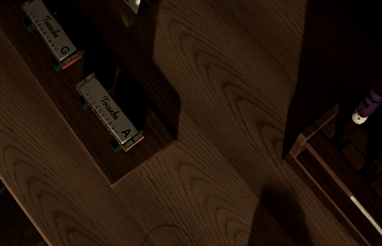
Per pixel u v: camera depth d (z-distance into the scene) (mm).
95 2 988
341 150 815
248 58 967
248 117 947
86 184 927
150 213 918
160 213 917
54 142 940
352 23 978
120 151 925
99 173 930
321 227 912
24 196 923
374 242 877
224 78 960
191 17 981
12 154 937
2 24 968
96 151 925
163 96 955
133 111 937
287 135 941
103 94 901
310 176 903
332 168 810
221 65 964
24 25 959
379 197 802
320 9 983
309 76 960
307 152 905
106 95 901
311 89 956
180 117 948
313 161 902
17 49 959
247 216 916
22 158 935
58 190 925
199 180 927
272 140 939
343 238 908
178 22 980
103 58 955
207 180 927
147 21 980
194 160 934
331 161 812
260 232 911
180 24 979
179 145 939
